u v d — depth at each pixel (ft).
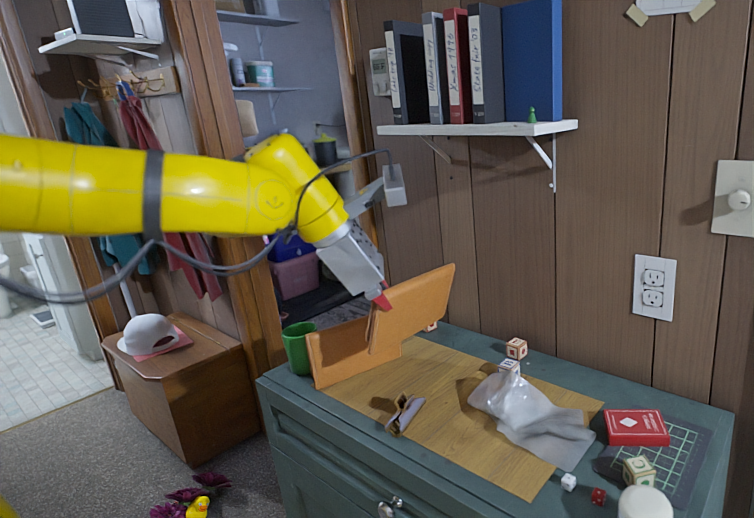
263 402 3.128
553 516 1.986
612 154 2.588
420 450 2.400
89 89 7.036
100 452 6.497
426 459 2.337
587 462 2.271
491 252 3.302
